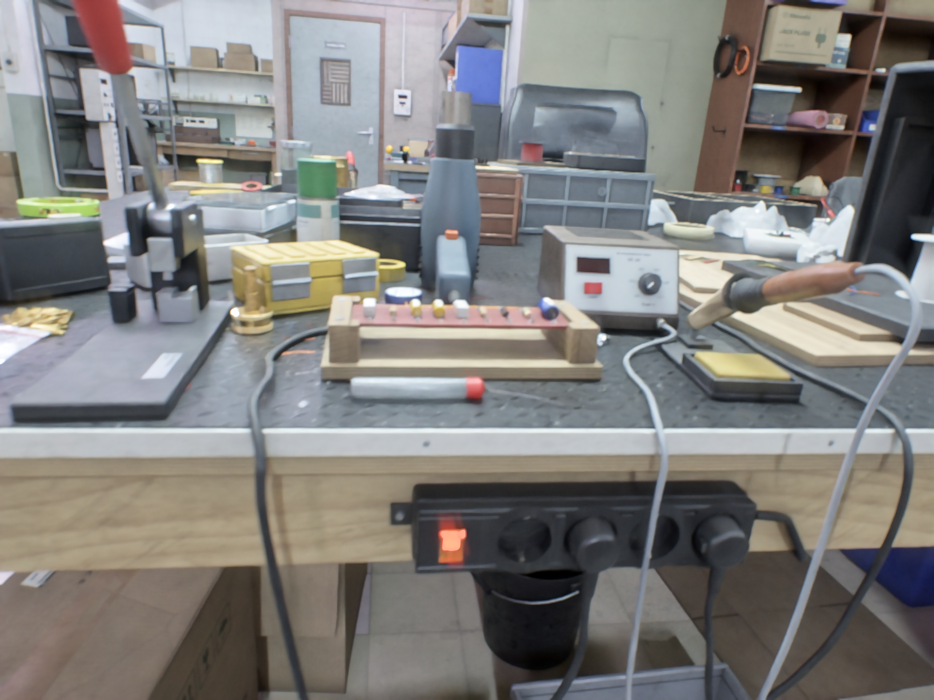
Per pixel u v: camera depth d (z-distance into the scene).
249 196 1.410
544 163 1.289
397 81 5.895
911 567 1.502
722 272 0.890
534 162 1.289
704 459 0.438
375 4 5.660
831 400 0.494
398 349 0.509
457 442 0.405
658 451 0.427
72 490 0.420
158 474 0.391
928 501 0.517
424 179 3.959
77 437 0.372
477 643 1.337
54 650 0.703
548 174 1.254
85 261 0.649
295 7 5.589
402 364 0.477
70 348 0.499
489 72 3.879
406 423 0.406
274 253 0.630
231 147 7.006
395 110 5.920
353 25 5.690
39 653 0.698
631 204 1.296
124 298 0.527
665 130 3.602
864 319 0.655
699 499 0.451
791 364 0.556
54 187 4.997
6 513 0.420
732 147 3.306
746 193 3.358
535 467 0.423
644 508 0.438
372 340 0.527
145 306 0.581
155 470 0.390
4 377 0.436
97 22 0.390
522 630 1.237
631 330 0.650
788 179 3.766
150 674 0.681
